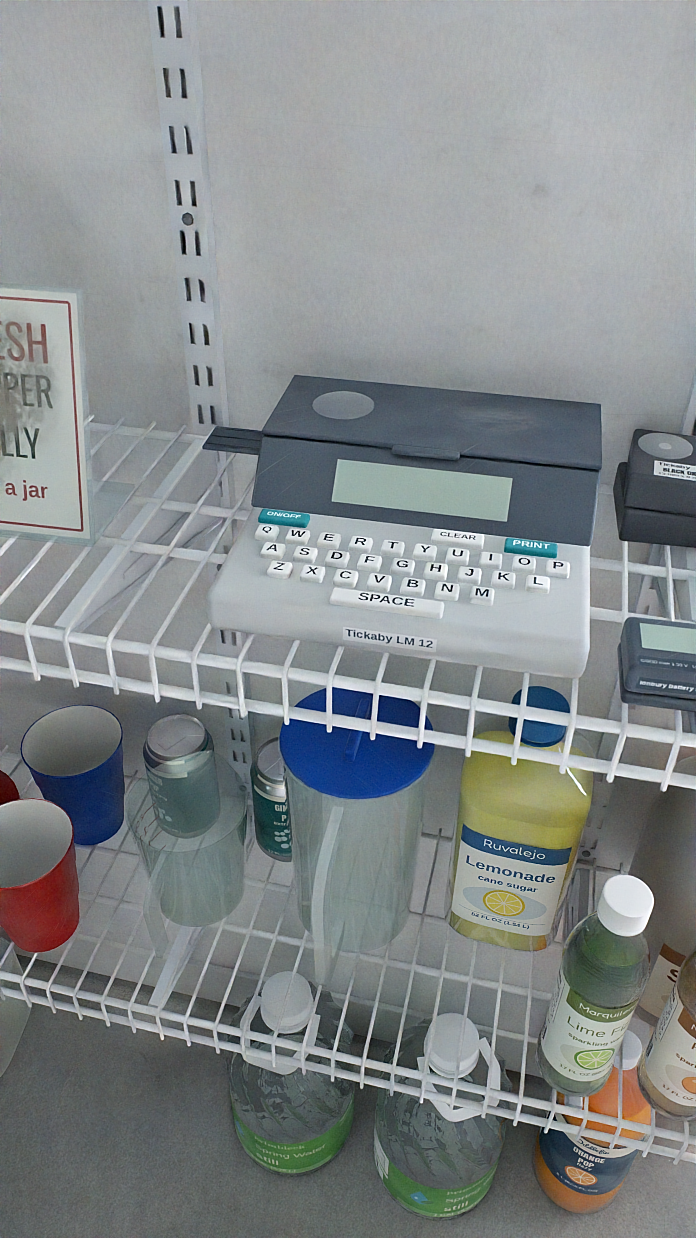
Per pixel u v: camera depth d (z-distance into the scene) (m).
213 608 0.500
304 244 0.619
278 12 0.539
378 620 0.483
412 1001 1.183
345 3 0.528
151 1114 1.173
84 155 0.616
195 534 0.705
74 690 0.959
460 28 0.523
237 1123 1.095
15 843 0.824
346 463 0.558
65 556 0.846
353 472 0.556
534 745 0.692
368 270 0.620
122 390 0.722
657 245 0.568
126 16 0.559
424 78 0.542
